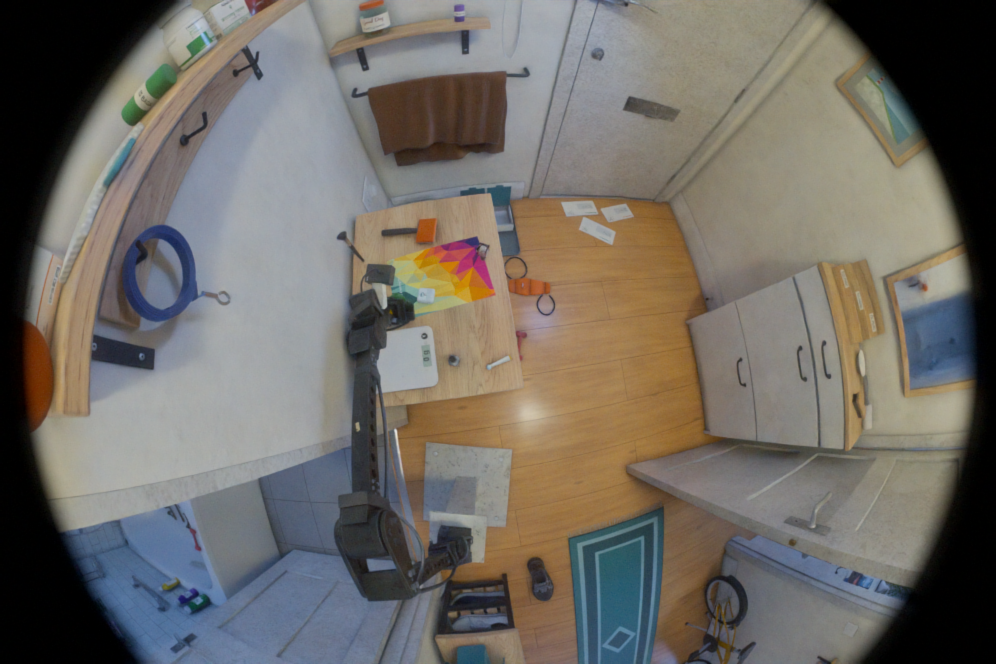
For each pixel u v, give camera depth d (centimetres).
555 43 56.3
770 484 61.9
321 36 36.3
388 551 27.8
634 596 117.1
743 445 115.0
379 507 33.6
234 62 14.2
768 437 85.9
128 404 10.7
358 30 39.6
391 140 85.8
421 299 76.2
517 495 125.9
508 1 39.2
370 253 79.9
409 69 61.2
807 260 71.3
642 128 96.7
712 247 134.1
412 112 75.1
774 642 47.3
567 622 113.4
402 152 97.4
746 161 87.0
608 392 136.4
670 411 136.9
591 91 78.1
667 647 108.3
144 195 10.1
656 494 129.1
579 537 123.0
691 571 121.1
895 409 28.9
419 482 124.0
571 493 127.3
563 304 142.1
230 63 13.5
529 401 133.4
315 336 57.4
